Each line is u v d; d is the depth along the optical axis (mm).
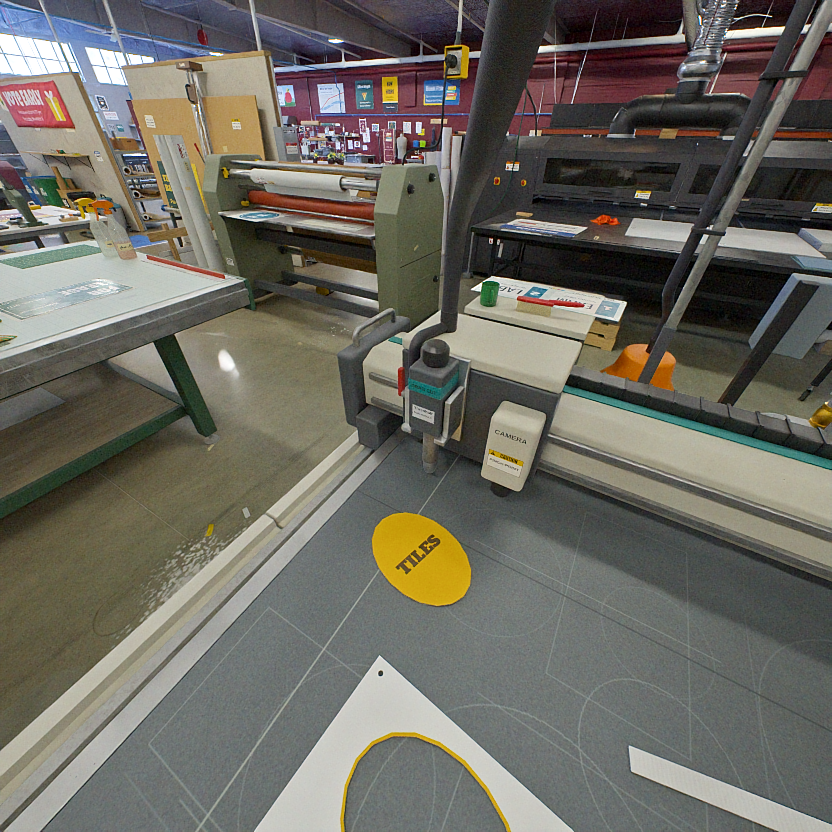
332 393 2646
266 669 575
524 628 629
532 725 525
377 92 12354
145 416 1976
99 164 6218
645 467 677
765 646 613
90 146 6074
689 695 557
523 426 634
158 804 458
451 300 720
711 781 480
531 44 191
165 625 654
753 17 7794
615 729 523
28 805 488
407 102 12002
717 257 2346
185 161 3158
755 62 8094
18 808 477
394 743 507
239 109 4109
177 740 506
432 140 12170
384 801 463
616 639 618
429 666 582
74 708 554
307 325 3574
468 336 755
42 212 3529
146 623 648
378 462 950
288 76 13438
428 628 627
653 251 2491
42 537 1678
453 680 567
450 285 700
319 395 2623
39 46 10398
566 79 9801
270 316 3734
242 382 2742
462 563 719
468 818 453
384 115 12637
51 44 10559
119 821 446
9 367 1208
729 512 650
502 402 692
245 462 2079
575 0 7542
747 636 625
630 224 3223
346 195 2766
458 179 393
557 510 830
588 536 777
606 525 800
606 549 753
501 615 646
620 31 8855
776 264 2243
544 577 703
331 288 3749
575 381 816
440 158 4364
